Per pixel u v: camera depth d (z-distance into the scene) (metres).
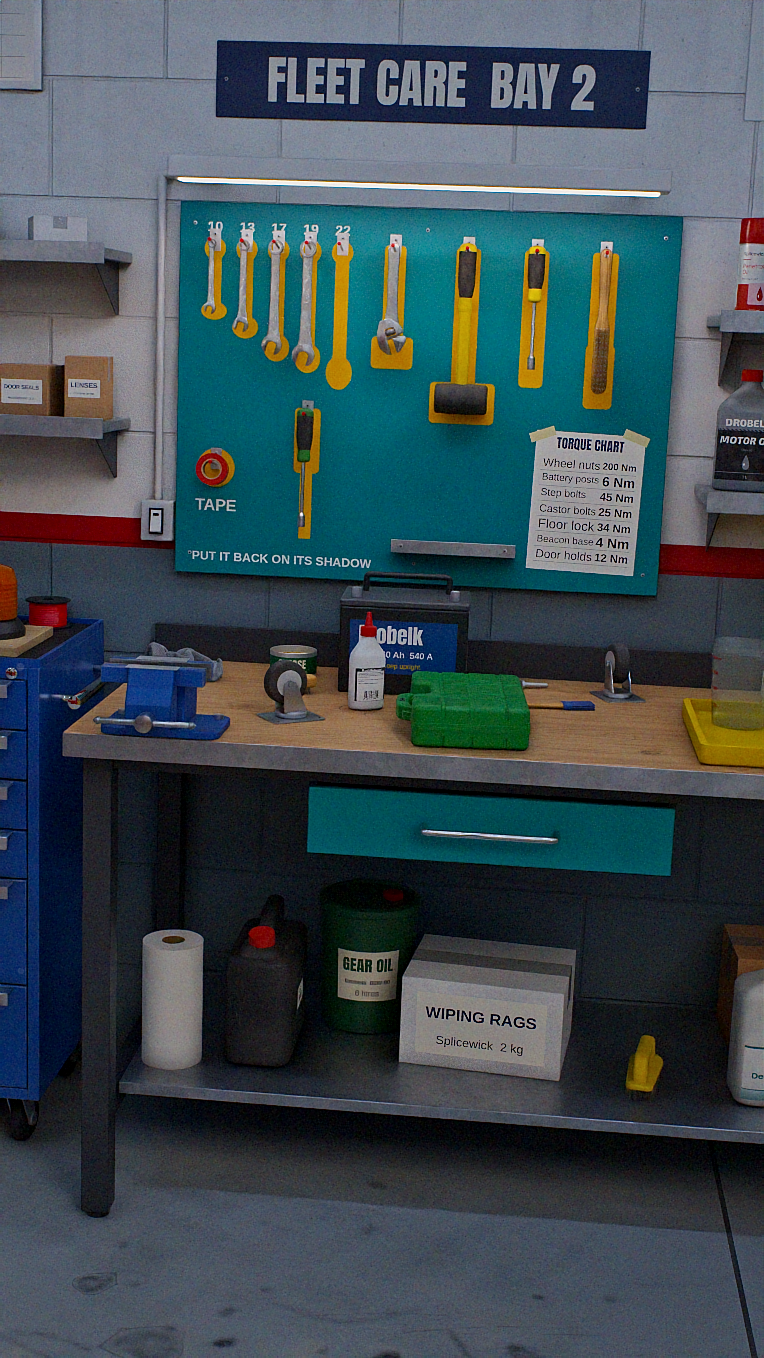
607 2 3.180
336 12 3.230
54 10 3.280
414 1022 3.170
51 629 3.330
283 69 3.255
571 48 3.201
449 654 3.186
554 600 3.403
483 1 3.201
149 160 3.316
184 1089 3.052
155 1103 3.504
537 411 3.306
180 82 3.282
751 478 3.173
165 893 3.527
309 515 3.388
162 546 3.460
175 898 3.527
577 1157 3.342
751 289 3.107
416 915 3.329
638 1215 3.128
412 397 3.324
